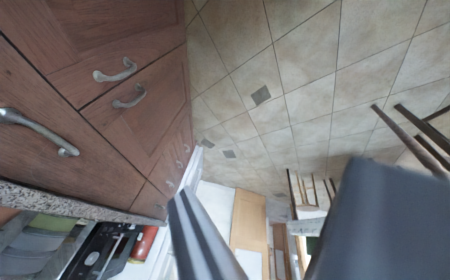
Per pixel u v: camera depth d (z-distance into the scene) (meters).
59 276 0.394
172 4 0.443
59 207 0.219
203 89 0.922
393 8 0.478
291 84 0.791
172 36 0.488
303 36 0.601
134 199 0.491
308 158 1.384
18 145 0.170
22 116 0.159
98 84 0.263
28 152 0.182
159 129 0.563
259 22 0.589
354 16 0.518
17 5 0.142
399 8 0.475
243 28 0.616
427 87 0.665
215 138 1.372
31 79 0.169
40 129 0.169
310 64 0.688
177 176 0.998
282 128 1.100
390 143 1.024
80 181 0.271
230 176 2.158
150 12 0.354
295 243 2.464
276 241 5.377
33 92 0.174
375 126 0.923
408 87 0.684
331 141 1.123
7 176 0.165
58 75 0.197
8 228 0.416
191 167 1.310
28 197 0.175
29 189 0.176
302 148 1.266
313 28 0.572
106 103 0.291
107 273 0.591
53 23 0.176
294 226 1.191
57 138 0.188
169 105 0.603
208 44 0.693
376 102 0.784
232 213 2.224
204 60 0.763
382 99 0.763
